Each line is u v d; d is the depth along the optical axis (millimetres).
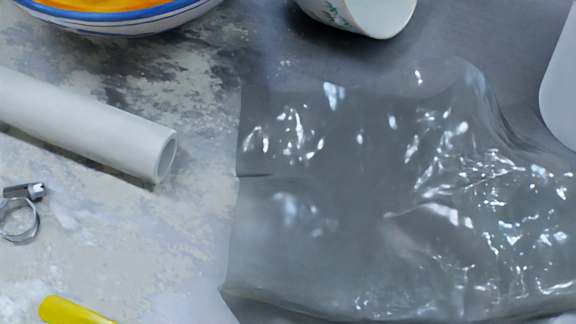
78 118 583
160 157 578
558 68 576
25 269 576
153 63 636
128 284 572
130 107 623
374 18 638
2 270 575
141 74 633
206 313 565
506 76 633
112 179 602
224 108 623
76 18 547
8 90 592
